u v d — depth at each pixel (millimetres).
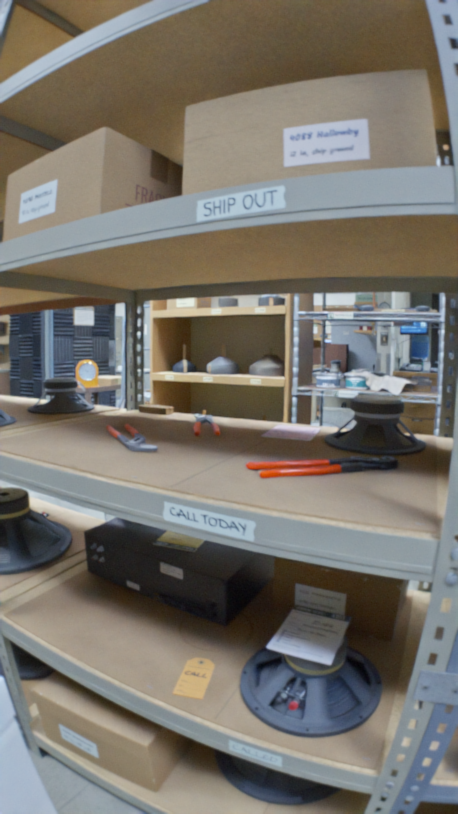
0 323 5352
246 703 614
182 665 721
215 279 1060
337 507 496
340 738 536
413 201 379
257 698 611
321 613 717
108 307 5486
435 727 411
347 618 697
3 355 5470
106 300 1310
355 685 606
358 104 473
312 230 591
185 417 1147
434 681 409
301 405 2401
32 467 674
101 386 3016
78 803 743
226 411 2829
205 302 2536
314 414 4215
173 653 756
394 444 760
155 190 690
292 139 515
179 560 897
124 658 729
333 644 626
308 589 860
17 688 878
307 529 468
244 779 764
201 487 569
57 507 1498
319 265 848
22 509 1123
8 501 1090
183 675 690
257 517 494
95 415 1179
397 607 764
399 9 456
